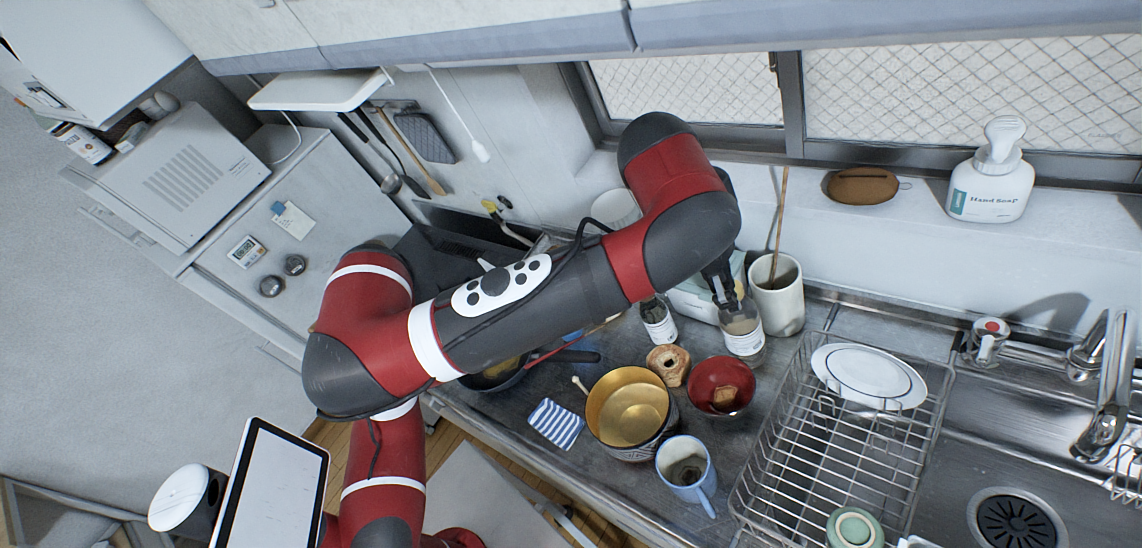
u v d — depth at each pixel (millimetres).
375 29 417
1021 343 717
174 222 1313
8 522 1443
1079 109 585
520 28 326
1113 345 541
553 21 307
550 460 933
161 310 1858
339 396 520
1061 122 605
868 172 735
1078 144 613
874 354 702
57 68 614
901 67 651
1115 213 607
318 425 2434
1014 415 774
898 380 717
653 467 857
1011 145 567
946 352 790
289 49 530
